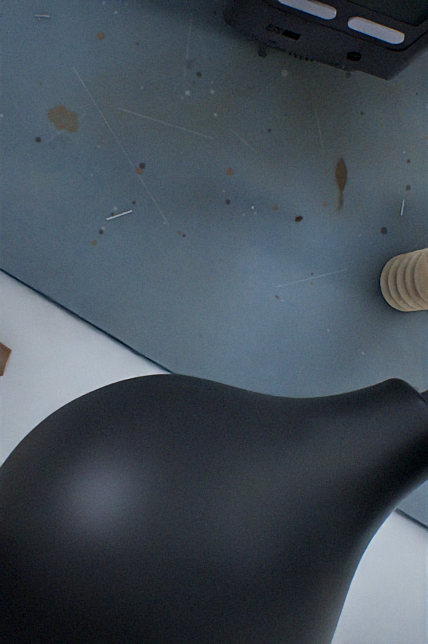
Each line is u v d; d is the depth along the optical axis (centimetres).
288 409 10.2
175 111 20.5
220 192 20.8
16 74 19.3
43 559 7.9
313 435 9.8
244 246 20.9
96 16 20.0
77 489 8.2
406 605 22.2
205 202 20.7
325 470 9.4
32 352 19.3
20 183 19.2
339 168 21.9
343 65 20.6
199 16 20.8
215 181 20.8
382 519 10.2
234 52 21.1
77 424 9.1
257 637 7.8
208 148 20.7
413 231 22.6
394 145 22.5
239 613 7.8
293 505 8.7
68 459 8.6
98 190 19.8
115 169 20.0
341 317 21.7
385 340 22.1
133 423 8.8
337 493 9.4
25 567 8.0
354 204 22.0
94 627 7.5
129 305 19.9
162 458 8.3
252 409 9.7
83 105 19.8
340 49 19.2
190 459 8.4
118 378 19.9
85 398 9.9
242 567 7.9
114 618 7.5
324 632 8.8
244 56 21.2
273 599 8.0
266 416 9.7
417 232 22.6
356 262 21.9
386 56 19.1
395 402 10.5
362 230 22.0
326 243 21.7
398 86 22.6
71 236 19.5
